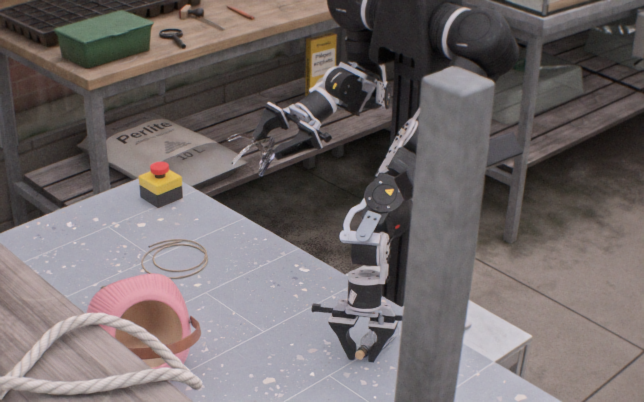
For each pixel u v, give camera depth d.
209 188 2.821
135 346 1.695
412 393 0.626
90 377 0.891
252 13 2.665
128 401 0.864
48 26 2.477
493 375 1.636
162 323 1.706
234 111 3.269
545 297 3.065
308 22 2.657
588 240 3.354
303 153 3.005
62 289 1.855
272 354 1.688
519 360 2.123
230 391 1.608
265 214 3.497
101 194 2.162
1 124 2.812
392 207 1.561
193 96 3.348
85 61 2.314
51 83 4.328
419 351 0.605
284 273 1.895
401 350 0.618
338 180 3.708
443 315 0.581
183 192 2.165
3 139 2.841
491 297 3.066
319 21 2.683
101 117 2.381
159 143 2.870
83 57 2.311
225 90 3.432
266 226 3.428
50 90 4.341
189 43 2.465
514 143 1.077
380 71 1.943
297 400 1.589
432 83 0.511
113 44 2.336
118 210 2.102
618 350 2.834
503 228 3.418
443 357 0.604
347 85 1.769
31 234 2.024
